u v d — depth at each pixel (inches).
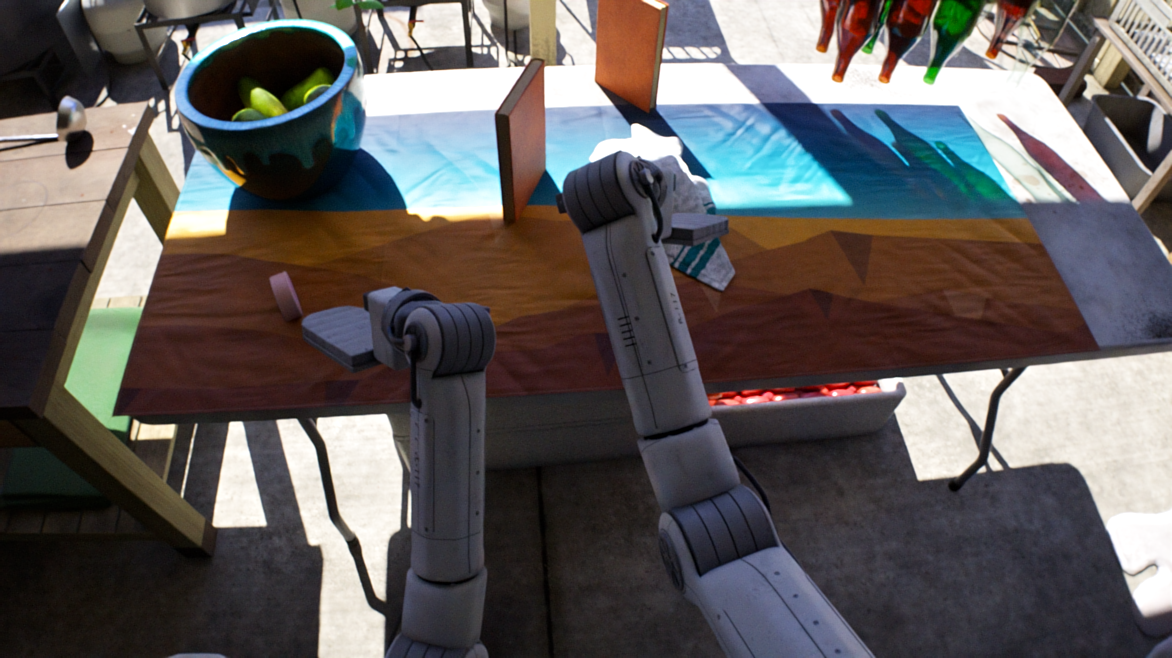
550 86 54.61
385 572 61.82
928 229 47.43
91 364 64.04
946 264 45.65
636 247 27.43
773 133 52.41
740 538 25.24
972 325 42.81
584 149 50.43
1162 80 82.93
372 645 58.08
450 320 27.09
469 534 28.39
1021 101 57.18
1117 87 111.79
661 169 31.80
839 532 65.56
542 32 96.68
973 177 50.86
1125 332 43.08
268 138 39.39
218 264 43.24
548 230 45.82
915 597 62.00
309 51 46.90
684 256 44.45
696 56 108.40
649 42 48.54
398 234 45.17
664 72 56.28
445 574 28.03
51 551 60.34
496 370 39.67
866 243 46.37
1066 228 48.40
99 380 63.07
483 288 42.93
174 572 60.38
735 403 66.88
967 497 67.86
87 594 58.40
